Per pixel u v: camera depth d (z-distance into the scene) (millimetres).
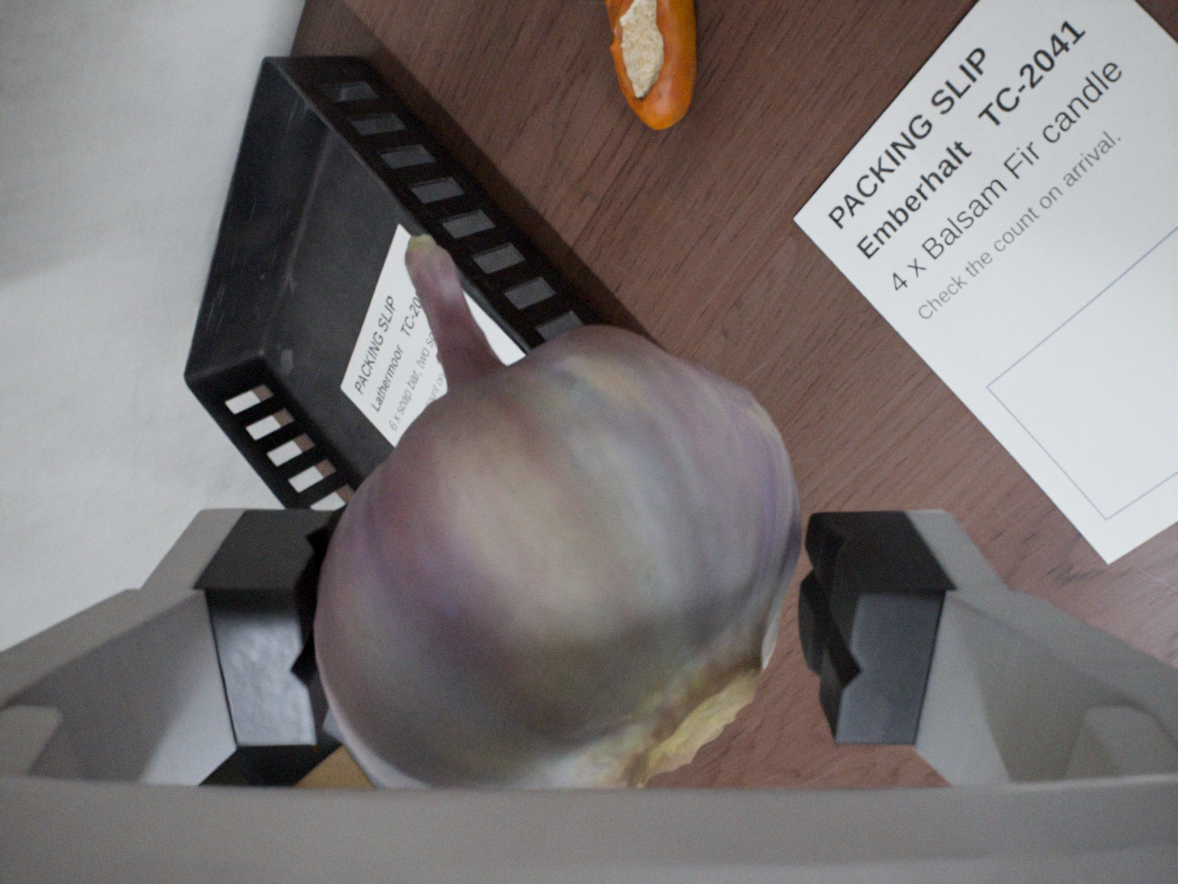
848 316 381
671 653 74
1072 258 322
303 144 510
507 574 66
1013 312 341
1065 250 322
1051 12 297
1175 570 340
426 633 69
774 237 387
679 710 80
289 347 622
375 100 465
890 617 82
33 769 58
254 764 1583
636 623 69
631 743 78
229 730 85
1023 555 374
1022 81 310
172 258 585
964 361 358
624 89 380
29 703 65
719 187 394
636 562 69
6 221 454
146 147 496
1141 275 310
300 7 507
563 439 71
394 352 556
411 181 438
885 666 84
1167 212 298
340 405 612
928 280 355
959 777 83
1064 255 323
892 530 90
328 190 539
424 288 111
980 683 78
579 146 429
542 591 66
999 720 77
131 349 624
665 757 95
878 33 334
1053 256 325
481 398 76
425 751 72
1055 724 72
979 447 369
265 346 638
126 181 503
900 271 360
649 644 71
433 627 68
